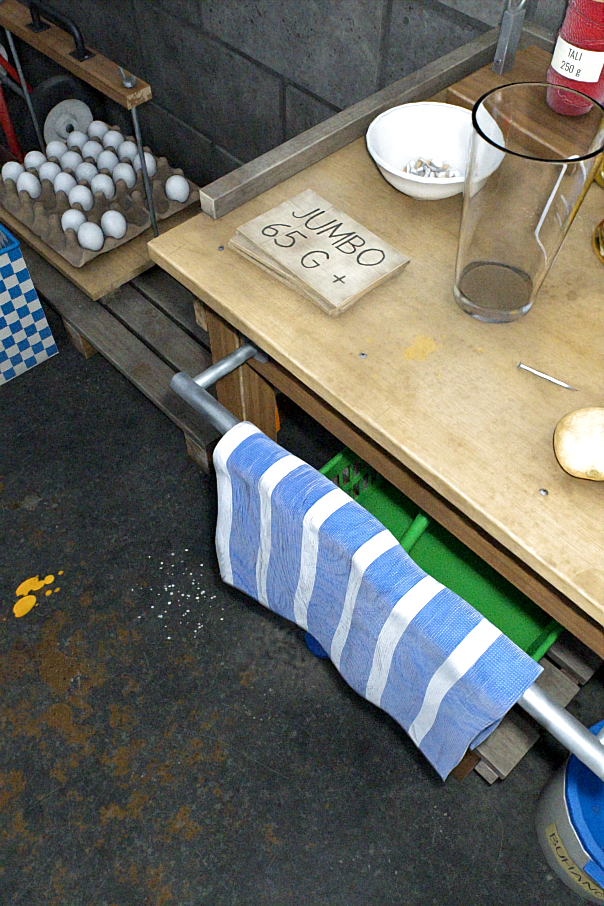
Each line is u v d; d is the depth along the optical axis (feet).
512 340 1.880
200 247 2.074
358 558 1.767
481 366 1.831
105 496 3.999
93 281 4.293
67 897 2.955
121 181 4.537
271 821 3.111
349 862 3.027
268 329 1.899
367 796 3.167
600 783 2.644
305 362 1.837
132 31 4.664
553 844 2.878
